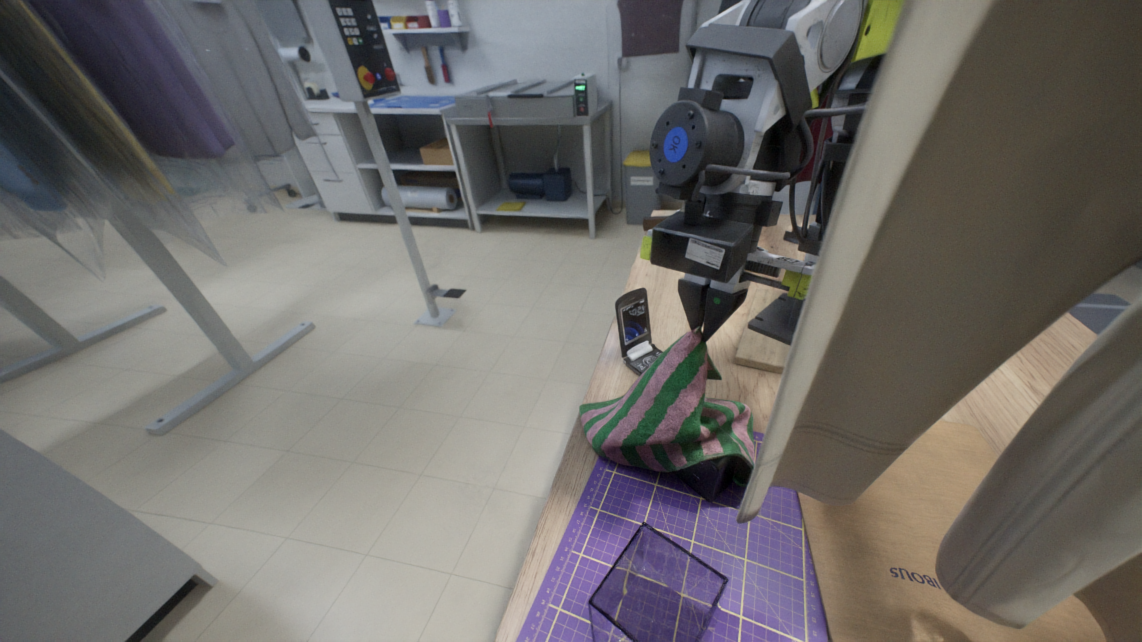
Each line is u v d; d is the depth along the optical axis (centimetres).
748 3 32.7
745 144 31.6
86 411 200.2
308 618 124.5
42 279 307.8
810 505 44.2
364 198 359.5
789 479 30.7
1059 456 18.2
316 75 379.5
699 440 42.2
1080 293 19.9
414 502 151.5
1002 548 22.0
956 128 17.3
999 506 21.4
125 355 233.2
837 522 42.7
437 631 119.3
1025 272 19.8
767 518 43.7
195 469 169.8
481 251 321.3
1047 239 19.1
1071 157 17.5
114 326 249.2
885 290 21.7
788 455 29.2
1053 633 35.7
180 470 169.9
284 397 199.9
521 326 237.4
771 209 35.3
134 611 116.0
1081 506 18.5
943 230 19.6
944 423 52.2
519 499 150.0
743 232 31.5
